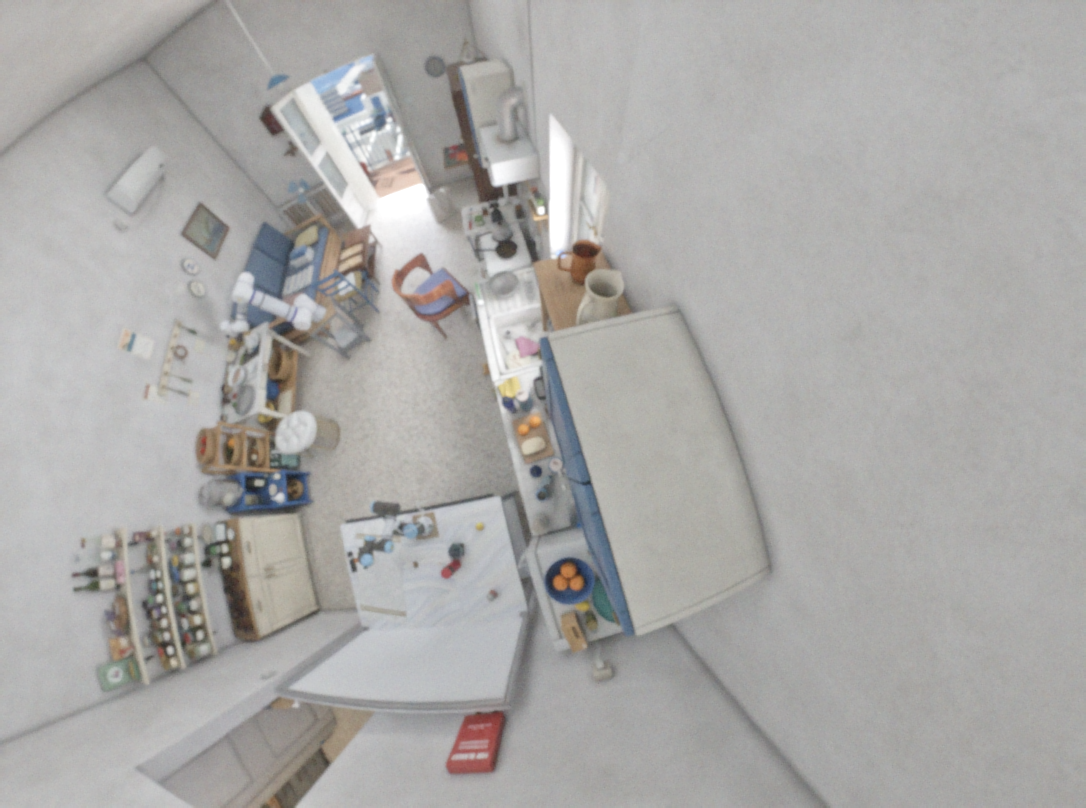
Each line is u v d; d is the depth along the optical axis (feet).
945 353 0.391
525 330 6.860
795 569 1.138
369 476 8.153
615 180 1.966
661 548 1.409
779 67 0.466
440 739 2.103
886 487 0.633
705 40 0.620
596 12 1.016
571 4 1.152
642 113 1.262
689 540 1.415
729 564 1.367
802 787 0.723
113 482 2.385
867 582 0.694
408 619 4.762
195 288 5.115
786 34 0.366
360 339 9.029
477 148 4.809
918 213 0.347
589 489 1.511
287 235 9.775
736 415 1.502
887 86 0.242
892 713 0.423
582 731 2.063
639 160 1.540
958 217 0.254
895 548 0.586
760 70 0.529
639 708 2.204
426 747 1.962
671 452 1.549
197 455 4.787
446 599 4.914
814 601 0.989
